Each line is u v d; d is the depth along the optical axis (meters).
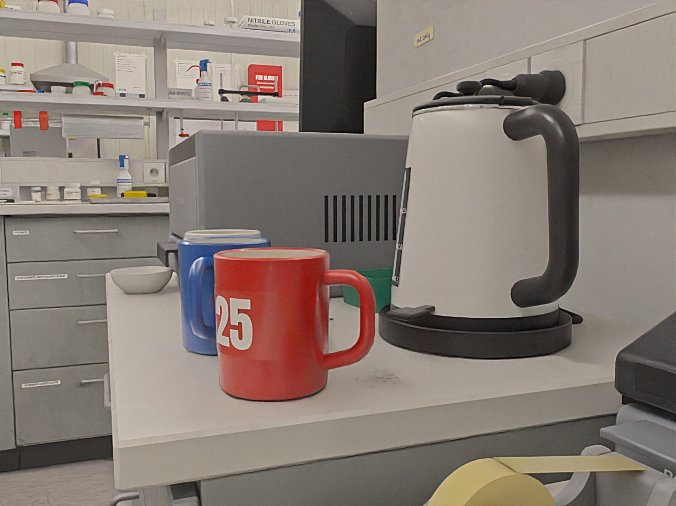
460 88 0.595
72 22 2.396
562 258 0.476
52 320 2.083
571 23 0.739
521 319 0.535
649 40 0.572
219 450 0.372
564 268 0.477
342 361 0.429
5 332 2.038
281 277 0.407
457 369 0.495
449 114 0.544
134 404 0.415
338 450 0.399
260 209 0.781
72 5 2.578
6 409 2.058
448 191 0.542
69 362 2.113
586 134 0.650
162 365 0.509
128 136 2.513
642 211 0.651
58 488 2.016
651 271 0.643
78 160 2.526
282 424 0.385
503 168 0.533
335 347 0.566
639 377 0.391
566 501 0.341
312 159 0.798
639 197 0.654
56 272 2.075
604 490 0.341
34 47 4.495
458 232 0.537
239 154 0.766
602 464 0.320
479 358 0.527
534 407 0.450
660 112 0.564
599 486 0.344
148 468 0.359
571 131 0.474
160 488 0.440
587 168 0.723
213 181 0.758
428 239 0.552
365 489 0.411
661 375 0.377
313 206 0.804
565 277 0.479
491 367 0.500
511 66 0.758
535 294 0.503
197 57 4.889
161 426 0.376
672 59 0.550
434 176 0.550
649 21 0.571
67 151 2.748
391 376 0.477
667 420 0.383
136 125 2.523
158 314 0.721
